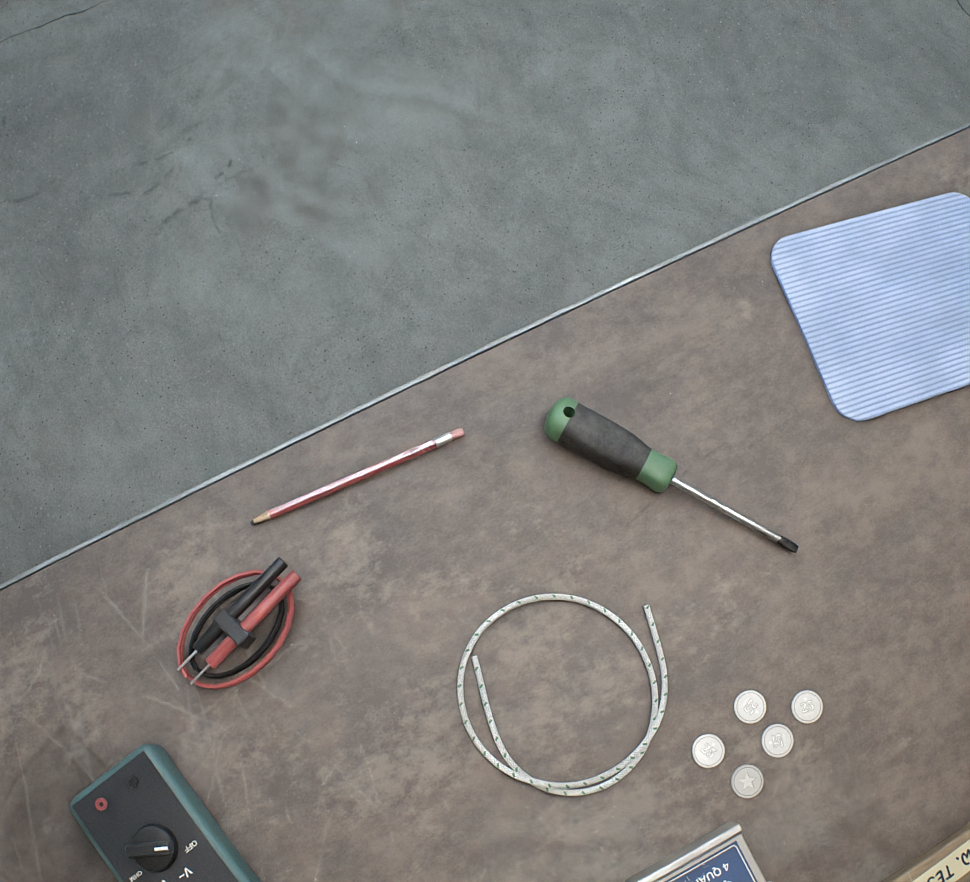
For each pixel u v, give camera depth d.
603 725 0.715
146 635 0.733
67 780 0.702
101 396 1.721
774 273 0.816
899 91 1.904
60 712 0.716
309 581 0.745
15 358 1.743
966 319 0.800
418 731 0.714
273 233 1.808
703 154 1.854
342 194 1.830
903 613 0.735
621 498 0.762
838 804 0.696
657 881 0.569
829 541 0.752
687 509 0.760
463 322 1.756
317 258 1.793
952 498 0.761
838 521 0.756
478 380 0.789
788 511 0.759
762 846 0.688
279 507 0.754
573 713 0.717
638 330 0.801
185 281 1.782
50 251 1.804
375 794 0.701
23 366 1.738
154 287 1.780
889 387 0.782
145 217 1.821
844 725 0.712
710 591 0.742
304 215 1.818
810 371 0.791
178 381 1.728
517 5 1.957
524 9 1.954
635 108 1.884
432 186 1.834
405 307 1.765
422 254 1.794
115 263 1.795
